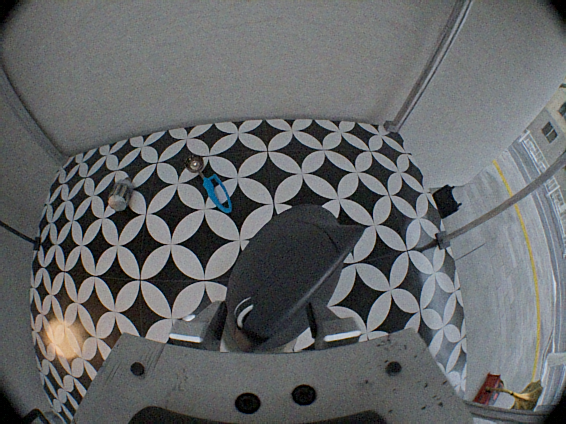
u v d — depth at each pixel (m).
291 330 0.109
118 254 0.400
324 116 0.754
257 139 0.612
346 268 0.454
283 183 0.545
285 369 0.053
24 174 0.428
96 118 0.474
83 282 0.339
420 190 0.594
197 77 0.501
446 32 0.290
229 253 0.445
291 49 0.473
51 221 0.387
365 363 0.051
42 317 0.223
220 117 0.677
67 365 0.187
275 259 0.098
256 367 0.053
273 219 0.154
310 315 0.095
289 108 0.696
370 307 0.413
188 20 0.320
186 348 0.058
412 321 0.396
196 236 0.454
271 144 0.607
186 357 0.053
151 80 0.452
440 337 0.368
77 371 0.195
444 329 0.379
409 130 0.864
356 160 0.614
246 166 0.560
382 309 0.411
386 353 0.053
